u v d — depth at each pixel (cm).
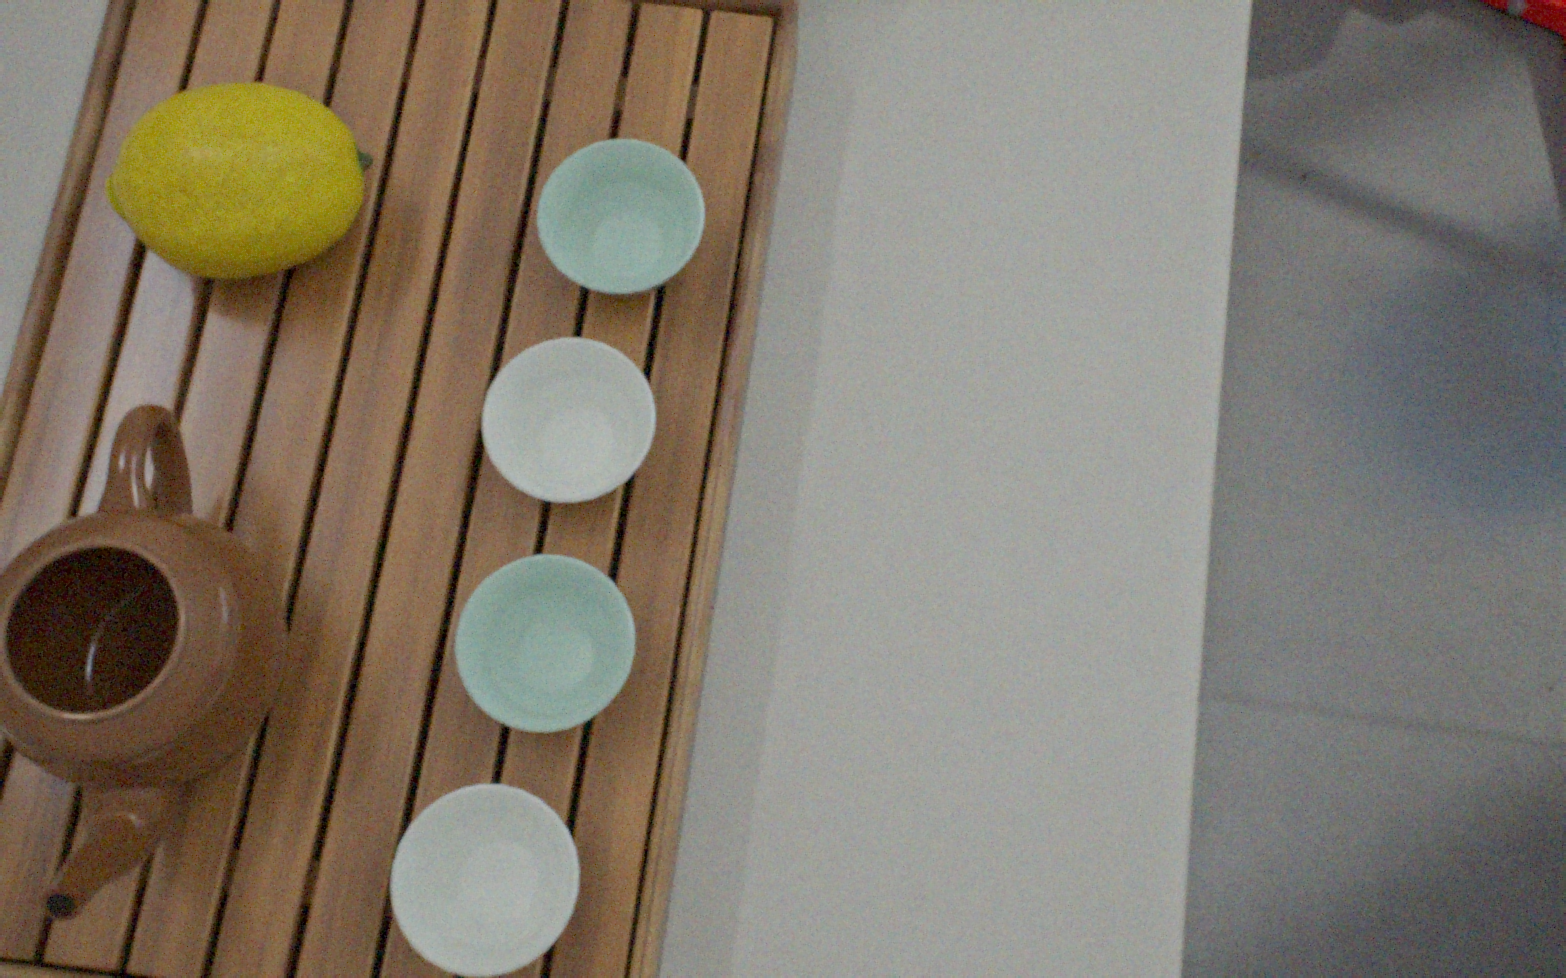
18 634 59.6
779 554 68.2
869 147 73.1
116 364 69.9
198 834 61.0
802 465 69.3
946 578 67.9
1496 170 152.8
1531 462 145.4
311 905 60.3
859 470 69.2
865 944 64.1
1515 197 152.0
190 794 61.4
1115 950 63.9
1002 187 72.6
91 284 66.8
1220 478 145.3
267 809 61.2
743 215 67.6
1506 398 146.9
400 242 67.2
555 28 69.9
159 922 60.2
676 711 61.6
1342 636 141.4
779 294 71.3
